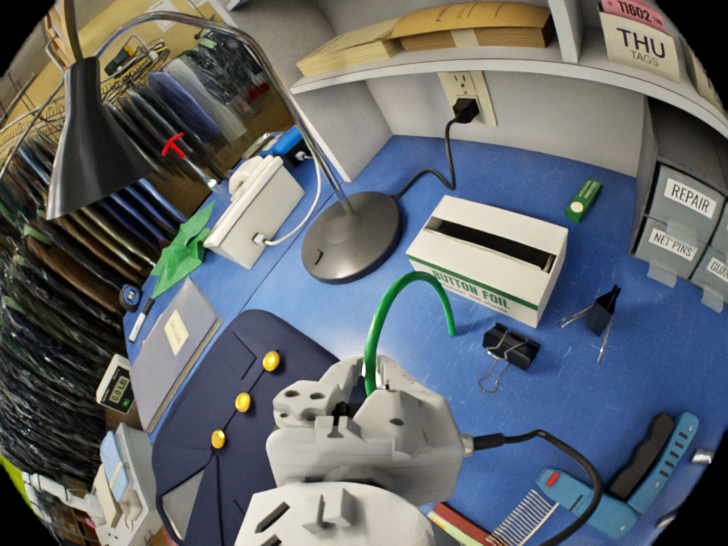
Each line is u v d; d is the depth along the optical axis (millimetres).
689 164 109
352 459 83
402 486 83
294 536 58
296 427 91
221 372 363
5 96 649
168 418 362
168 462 311
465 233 313
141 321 657
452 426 93
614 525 98
